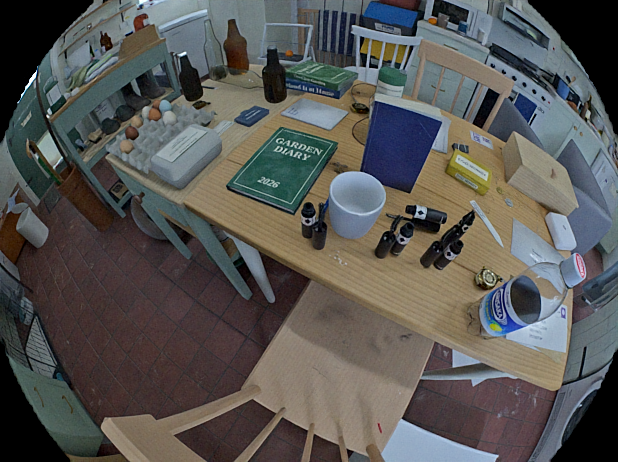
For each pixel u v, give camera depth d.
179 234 1.281
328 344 0.597
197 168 0.499
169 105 0.629
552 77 0.952
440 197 0.467
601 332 0.544
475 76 0.685
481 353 0.312
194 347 0.986
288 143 0.515
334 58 2.126
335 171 0.494
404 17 1.149
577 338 0.791
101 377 0.847
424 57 0.746
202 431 0.793
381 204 0.345
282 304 1.102
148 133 0.564
